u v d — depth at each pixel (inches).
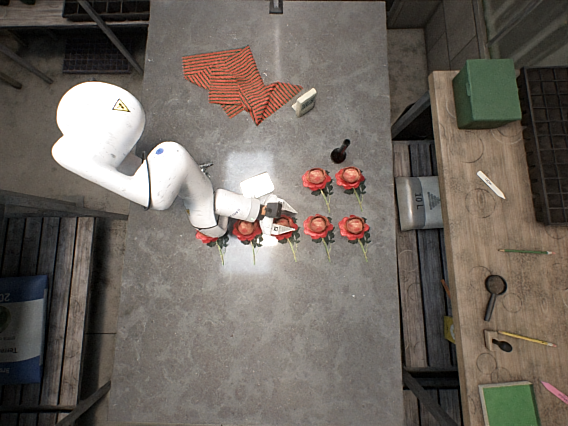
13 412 48.00
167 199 16.92
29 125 66.96
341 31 37.57
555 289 26.63
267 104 35.97
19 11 51.99
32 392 48.23
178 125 35.70
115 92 15.08
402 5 62.97
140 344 31.61
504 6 70.69
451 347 43.56
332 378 30.84
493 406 24.61
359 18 37.85
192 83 36.60
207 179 21.49
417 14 65.55
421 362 43.21
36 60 69.66
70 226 52.69
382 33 37.45
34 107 67.68
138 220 33.84
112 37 53.36
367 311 31.90
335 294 32.23
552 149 26.84
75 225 52.72
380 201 33.88
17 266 51.63
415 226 43.85
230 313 32.03
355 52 37.05
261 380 30.88
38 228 52.70
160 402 30.64
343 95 36.11
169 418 30.39
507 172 28.47
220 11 38.25
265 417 30.30
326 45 37.26
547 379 25.41
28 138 66.44
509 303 26.47
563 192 26.18
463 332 26.11
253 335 31.63
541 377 25.44
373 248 33.01
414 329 43.98
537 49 68.71
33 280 48.15
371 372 30.89
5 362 45.07
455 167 28.61
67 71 67.15
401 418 30.14
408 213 43.79
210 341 31.58
